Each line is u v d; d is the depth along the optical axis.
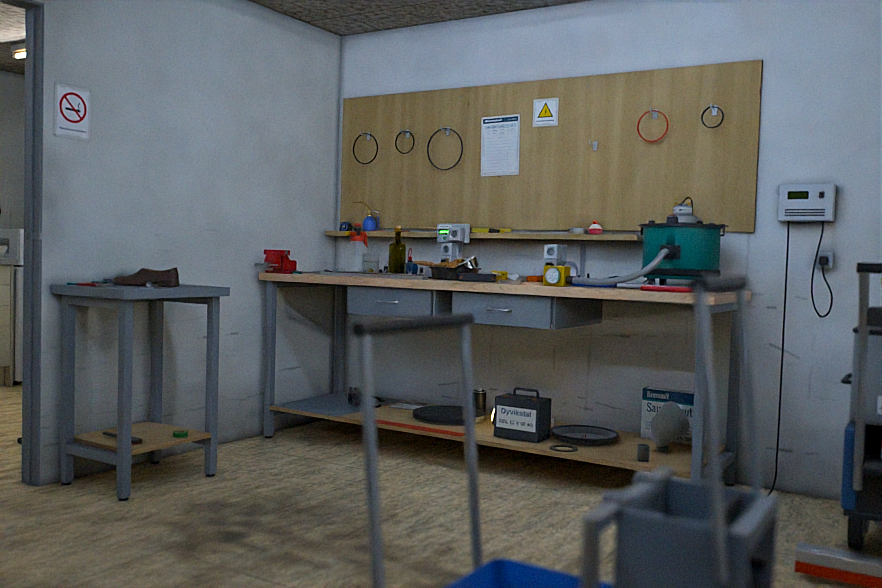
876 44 3.525
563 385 4.313
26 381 3.501
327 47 4.923
